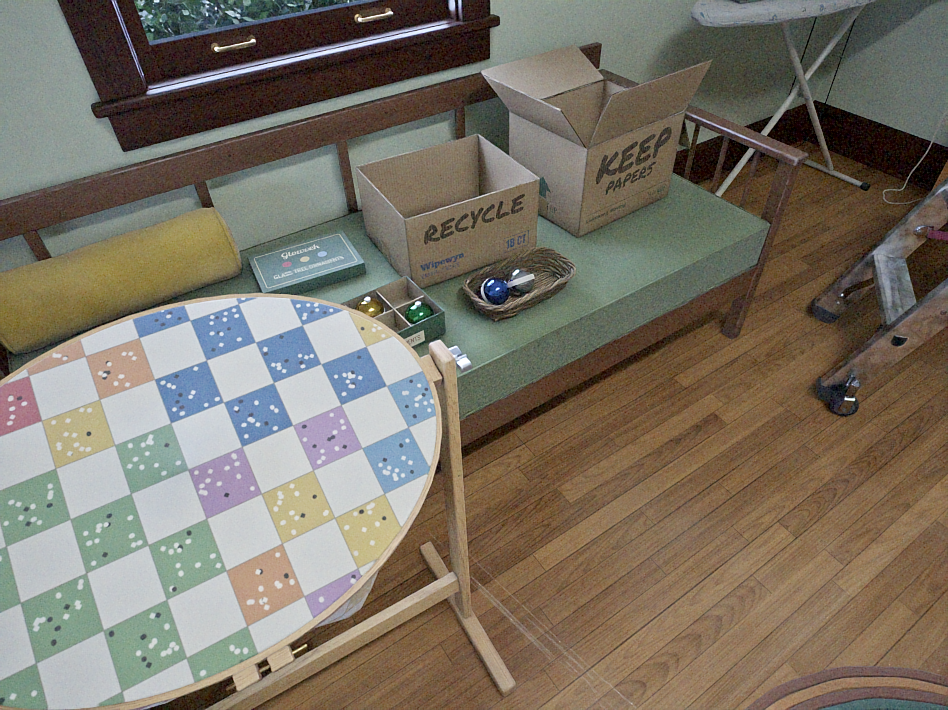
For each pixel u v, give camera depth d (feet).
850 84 9.255
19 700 1.890
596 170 5.020
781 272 7.509
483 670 4.260
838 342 6.581
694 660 4.273
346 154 5.585
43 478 2.192
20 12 3.912
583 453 5.595
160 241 4.593
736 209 5.706
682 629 4.430
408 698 4.141
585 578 4.730
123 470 2.252
